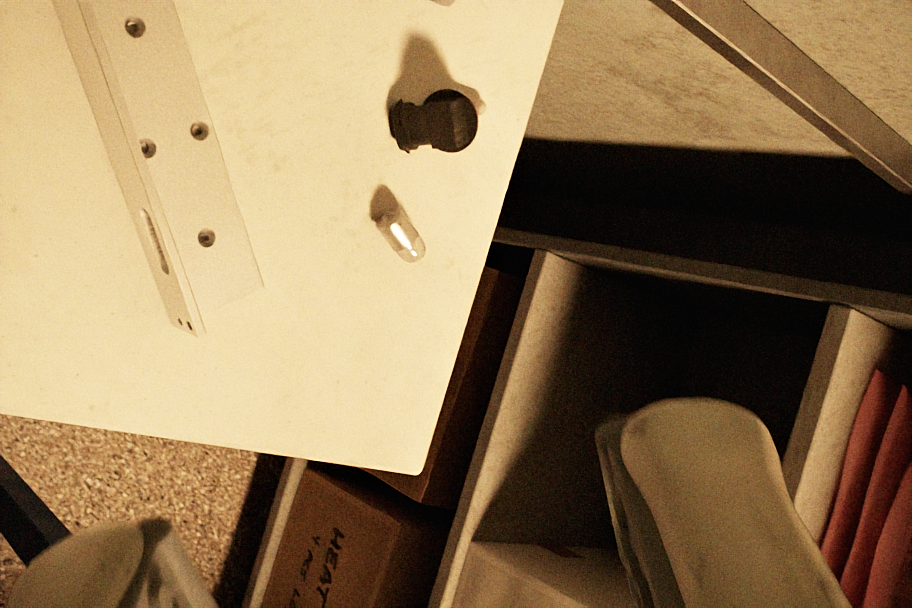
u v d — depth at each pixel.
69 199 0.382
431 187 0.498
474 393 1.267
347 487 1.421
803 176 1.044
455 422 1.254
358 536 1.336
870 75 0.706
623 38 0.785
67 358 0.393
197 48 0.404
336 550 1.364
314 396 0.476
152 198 0.374
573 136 1.181
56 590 0.074
